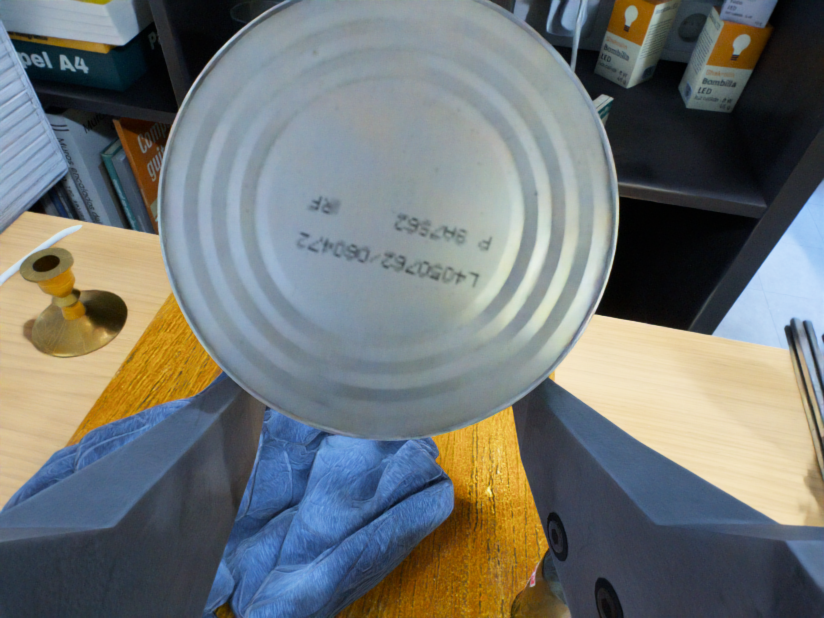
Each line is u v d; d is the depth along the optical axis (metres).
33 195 0.690
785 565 0.051
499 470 0.485
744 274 0.686
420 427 0.094
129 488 0.076
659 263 0.942
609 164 0.092
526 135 0.092
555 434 0.100
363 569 0.372
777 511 0.473
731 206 0.626
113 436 0.416
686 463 0.500
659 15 0.726
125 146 0.800
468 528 0.450
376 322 0.093
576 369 0.564
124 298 0.598
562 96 0.092
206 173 0.092
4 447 0.478
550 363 0.094
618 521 0.080
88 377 0.529
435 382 0.093
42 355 0.544
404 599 0.412
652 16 0.719
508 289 0.093
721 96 0.743
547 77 0.092
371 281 0.092
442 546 0.439
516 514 0.459
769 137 0.642
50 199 0.911
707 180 0.646
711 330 0.764
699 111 0.757
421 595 0.415
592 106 0.091
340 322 0.093
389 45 0.091
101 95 0.708
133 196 0.856
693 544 0.064
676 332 0.604
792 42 0.630
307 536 0.399
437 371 0.094
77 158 0.831
